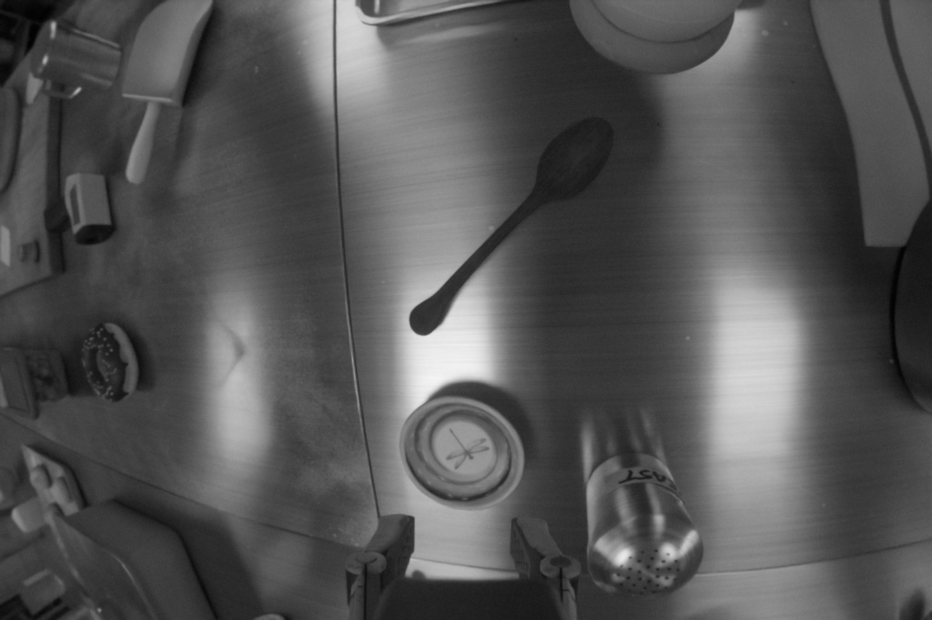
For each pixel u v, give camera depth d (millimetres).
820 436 224
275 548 381
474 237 272
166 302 368
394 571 102
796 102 198
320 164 295
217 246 336
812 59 188
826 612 233
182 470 407
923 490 198
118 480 471
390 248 289
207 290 347
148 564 373
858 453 215
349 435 325
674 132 226
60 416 511
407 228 284
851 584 224
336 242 301
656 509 192
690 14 119
